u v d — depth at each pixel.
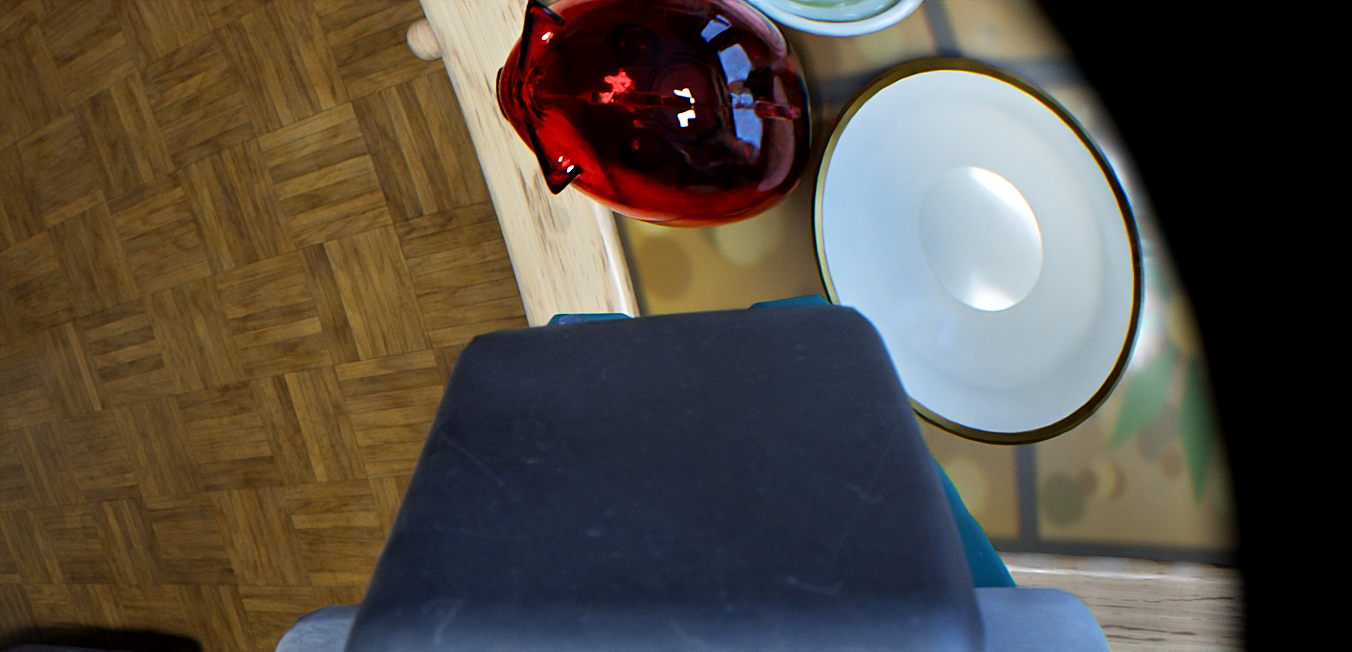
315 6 1.014
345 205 1.143
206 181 1.281
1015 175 0.191
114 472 1.738
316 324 1.271
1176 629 0.201
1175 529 0.192
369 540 1.382
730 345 0.052
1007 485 0.248
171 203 1.347
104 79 1.312
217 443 1.518
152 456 1.645
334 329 1.253
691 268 0.317
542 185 0.346
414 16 0.933
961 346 0.232
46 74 1.386
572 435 0.051
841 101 0.236
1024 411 0.208
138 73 1.262
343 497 1.381
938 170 0.215
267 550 1.547
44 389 1.775
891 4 0.191
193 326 1.437
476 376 0.061
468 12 0.326
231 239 1.303
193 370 1.481
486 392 0.059
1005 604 0.051
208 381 1.469
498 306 1.058
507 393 0.058
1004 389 0.218
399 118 1.023
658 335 0.056
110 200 1.430
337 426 1.329
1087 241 0.174
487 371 0.061
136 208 1.401
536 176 0.346
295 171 1.169
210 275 1.364
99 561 1.896
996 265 0.215
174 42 1.190
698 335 0.054
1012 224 0.203
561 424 0.053
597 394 0.054
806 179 0.263
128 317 1.528
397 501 1.312
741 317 0.054
